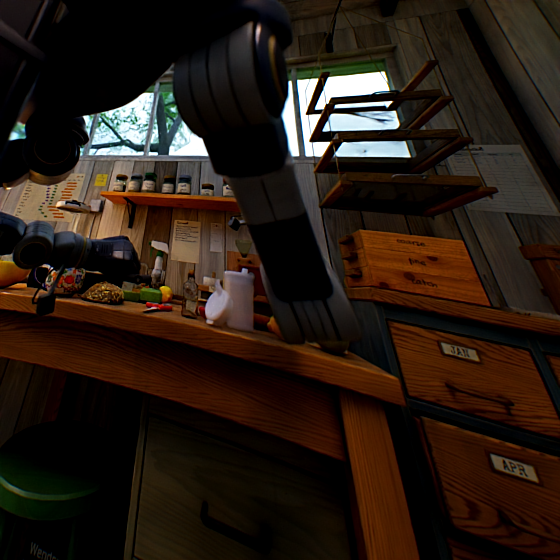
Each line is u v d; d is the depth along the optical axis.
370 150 1.037
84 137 0.586
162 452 0.567
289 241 0.306
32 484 0.620
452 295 0.717
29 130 0.530
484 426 0.595
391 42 1.528
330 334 0.323
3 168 0.472
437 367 0.639
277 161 0.266
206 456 0.549
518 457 0.550
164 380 0.563
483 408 0.604
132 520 0.542
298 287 0.323
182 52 0.302
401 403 0.451
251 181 0.286
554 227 1.037
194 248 1.281
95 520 0.934
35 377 1.228
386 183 0.894
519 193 1.099
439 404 0.618
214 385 0.540
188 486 0.539
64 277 0.731
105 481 0.651
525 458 0.548
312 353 0.507
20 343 0.671
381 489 0.435
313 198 1.252
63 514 0.591
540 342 0.627
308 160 1.337
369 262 0.780
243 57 0.226
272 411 0.507
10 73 0.243
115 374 0.590
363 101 1.031
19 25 0.275
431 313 0.678
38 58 0.264
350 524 0.480
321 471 0.508
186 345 0.578
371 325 0.727
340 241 0.921
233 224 0.681
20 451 0.712
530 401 0.596
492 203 1.102
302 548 0.481
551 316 0.664
